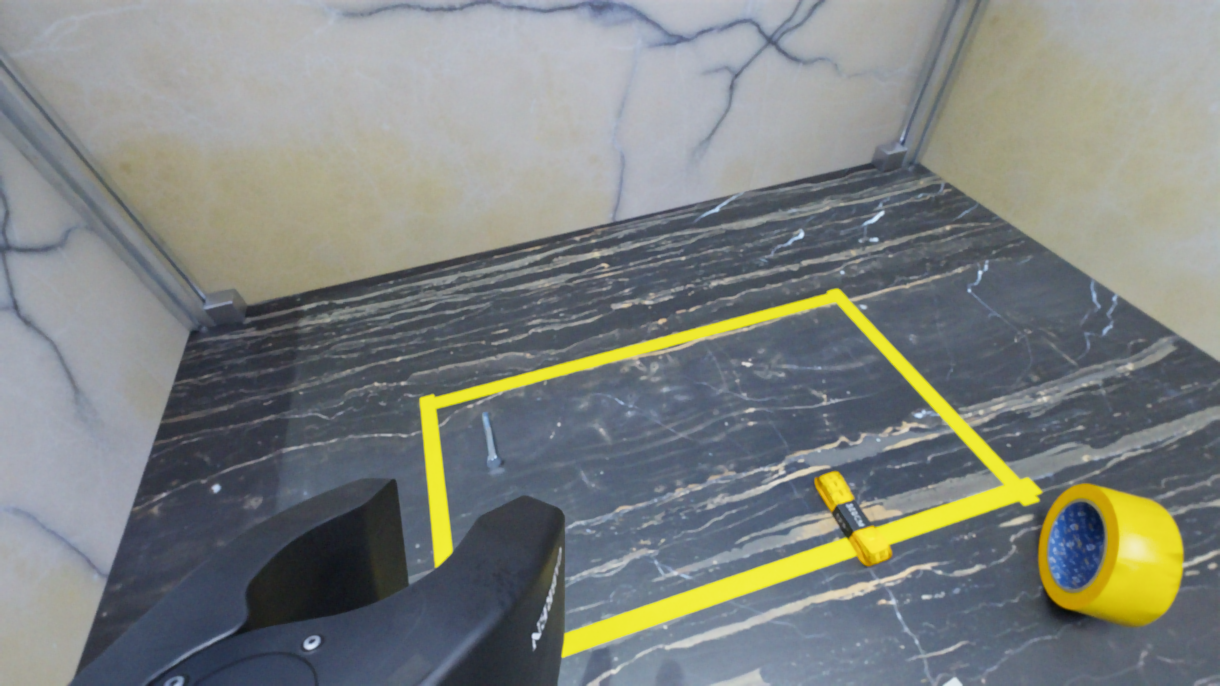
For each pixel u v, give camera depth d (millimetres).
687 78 785
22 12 546
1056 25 719
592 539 549
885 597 493
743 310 759
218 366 755
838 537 533
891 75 880
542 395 680
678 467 598
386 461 630
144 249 703
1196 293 649
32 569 485
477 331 767
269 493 612
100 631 522
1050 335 690
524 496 184
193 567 559
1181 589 483
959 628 473
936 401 633
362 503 170
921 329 712
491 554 144
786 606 494
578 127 790
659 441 622
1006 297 740
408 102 702
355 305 825
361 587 175
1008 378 649
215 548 571
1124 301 720
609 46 723
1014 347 680
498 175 808
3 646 446
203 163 686
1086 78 701
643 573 522
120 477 608
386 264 862
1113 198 706
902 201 909
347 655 110
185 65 611
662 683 459
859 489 566
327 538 158
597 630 491
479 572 135
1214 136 600
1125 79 663
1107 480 555
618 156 843
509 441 636
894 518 542
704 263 835
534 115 760
